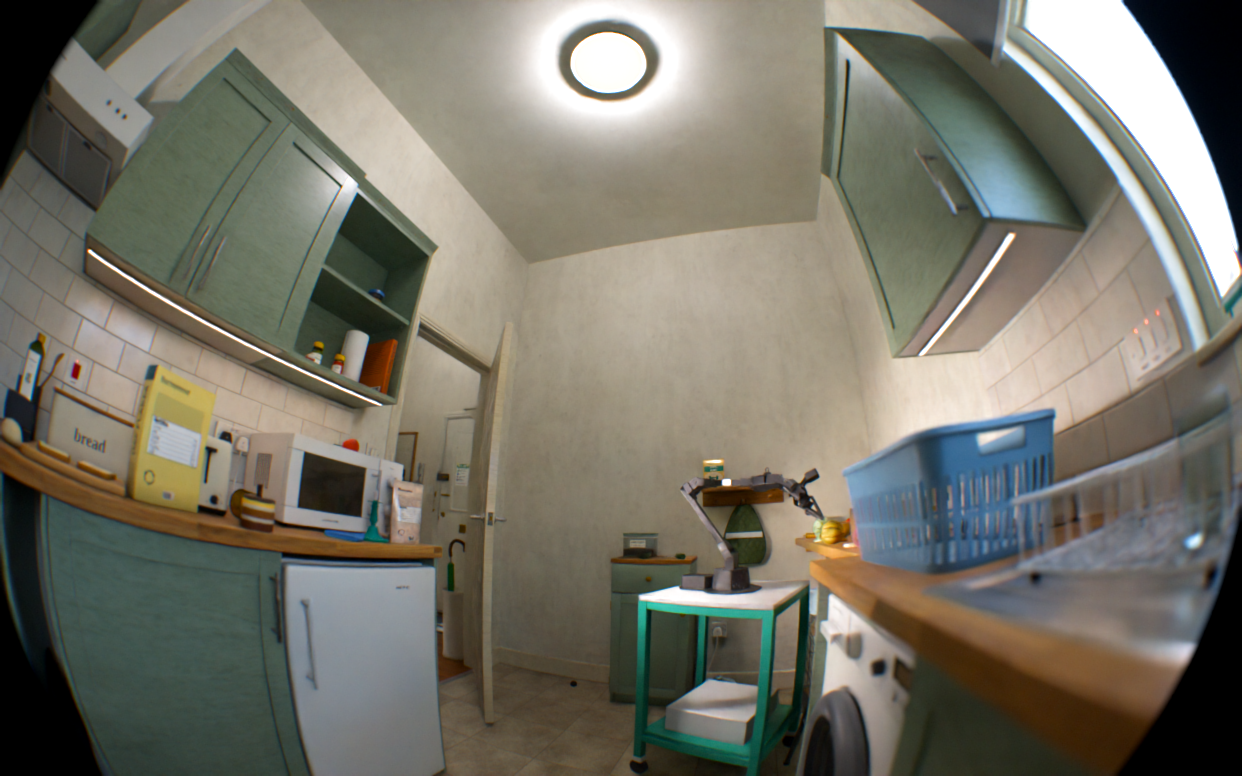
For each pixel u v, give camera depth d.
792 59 1.401
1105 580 0.104
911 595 0.325
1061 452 0.461
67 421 0.263
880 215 0.844
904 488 0.495
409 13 1.140
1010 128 0.409
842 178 1.060
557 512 2.450
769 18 1.203
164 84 0.404
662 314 2.687
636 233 2.865
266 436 0.936
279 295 0.926
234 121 0.637
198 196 0.595
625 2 1.217
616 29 1.364
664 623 1.753
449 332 2.198
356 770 0.555
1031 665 0.084
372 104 1.519
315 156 0.985
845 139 0.924
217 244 0.687
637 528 2.266
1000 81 0.381
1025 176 0.378
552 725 1.376
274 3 0.700
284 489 0.826
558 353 2.841
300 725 0.493
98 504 0.231
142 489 0.372
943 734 0.158
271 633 0.547
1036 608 0.142
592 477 2.458
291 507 0.829
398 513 1.085
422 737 0.827
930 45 0.544
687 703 1.115
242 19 0.585
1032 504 0.225
